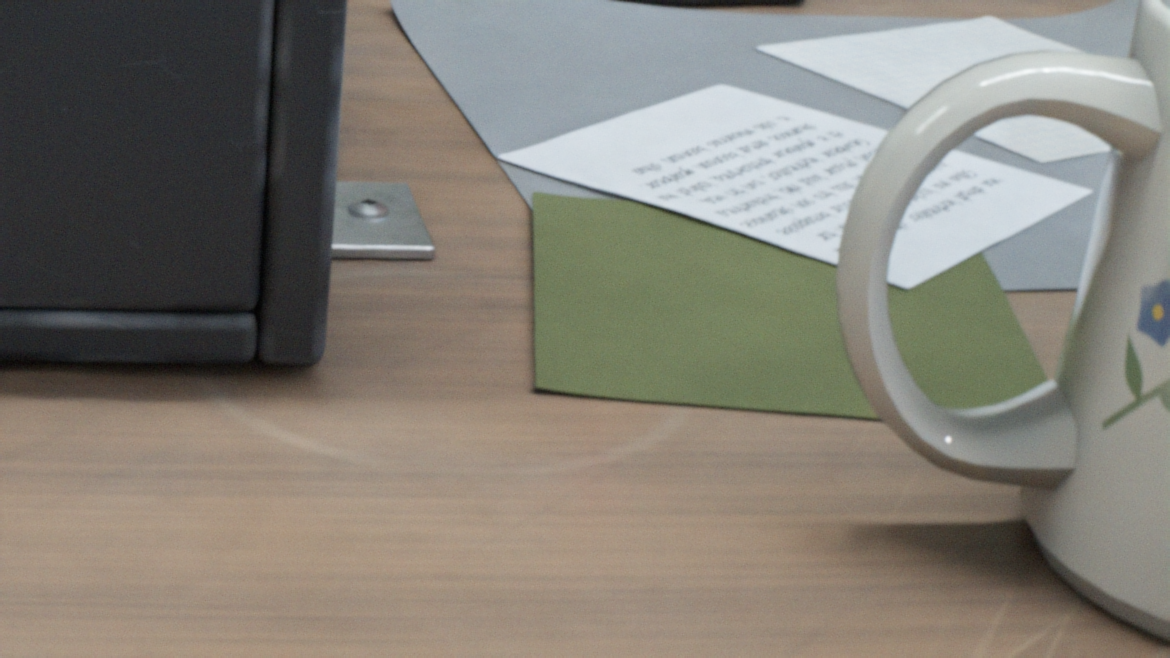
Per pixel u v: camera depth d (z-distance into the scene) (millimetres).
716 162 523
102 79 383
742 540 350
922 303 444
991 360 418
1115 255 325
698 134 543
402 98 566
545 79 584
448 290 446
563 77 587
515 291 446
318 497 361
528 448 380
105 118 386
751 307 440
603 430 387
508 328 428
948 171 523
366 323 429
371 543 347
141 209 391
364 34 621
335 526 352
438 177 510
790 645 319
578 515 357
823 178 515
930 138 324
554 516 356
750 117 558
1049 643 319
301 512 356
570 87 578
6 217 391
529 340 423
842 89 587
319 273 396
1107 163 334
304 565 340
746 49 620
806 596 333
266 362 403
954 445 340
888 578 338
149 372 405
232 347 400
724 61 608
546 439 383
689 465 375
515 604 330
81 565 337
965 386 406
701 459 377
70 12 379
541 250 463
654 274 454
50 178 389
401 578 336
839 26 649
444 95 570
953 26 652
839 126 554
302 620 324
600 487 366
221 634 320
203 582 334
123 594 330
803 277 455
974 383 408
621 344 421
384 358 413
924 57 619
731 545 348
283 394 397
